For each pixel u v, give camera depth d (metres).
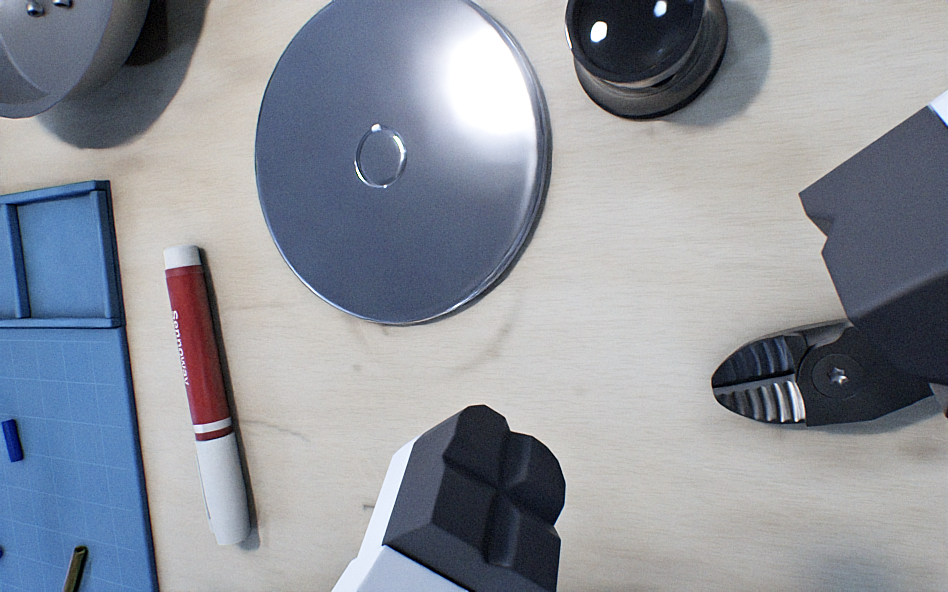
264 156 0.206
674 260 0.158
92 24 0.222
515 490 0.071
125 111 0.238
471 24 0.170
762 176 0.147
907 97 0.133
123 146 0.240
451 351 0.189
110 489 0.262
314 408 0.214
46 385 0.274
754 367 0.148
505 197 0.171
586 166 0.165
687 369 0.160
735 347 0.154
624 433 0.169
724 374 0.150
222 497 0.221
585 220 0.167
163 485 0.253
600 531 0.175
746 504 0.157
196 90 0.221
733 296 0.153
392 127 0.184
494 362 0.183
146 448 0.255
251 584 0.238
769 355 0.145
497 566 0.064
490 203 0.173
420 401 0.195
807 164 0.143
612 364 0.168
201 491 0.244
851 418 0.136
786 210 0.146
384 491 0.074
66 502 0.277
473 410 0.073
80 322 0.252
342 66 0.189
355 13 0.185
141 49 0.230
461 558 0.064
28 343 0.276
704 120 0.151
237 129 0.215
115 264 0.247
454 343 0.188
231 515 0.223
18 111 0.216
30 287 0.274
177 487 0.249
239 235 0.220
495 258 0.175
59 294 0.265
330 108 0.192
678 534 0.165
